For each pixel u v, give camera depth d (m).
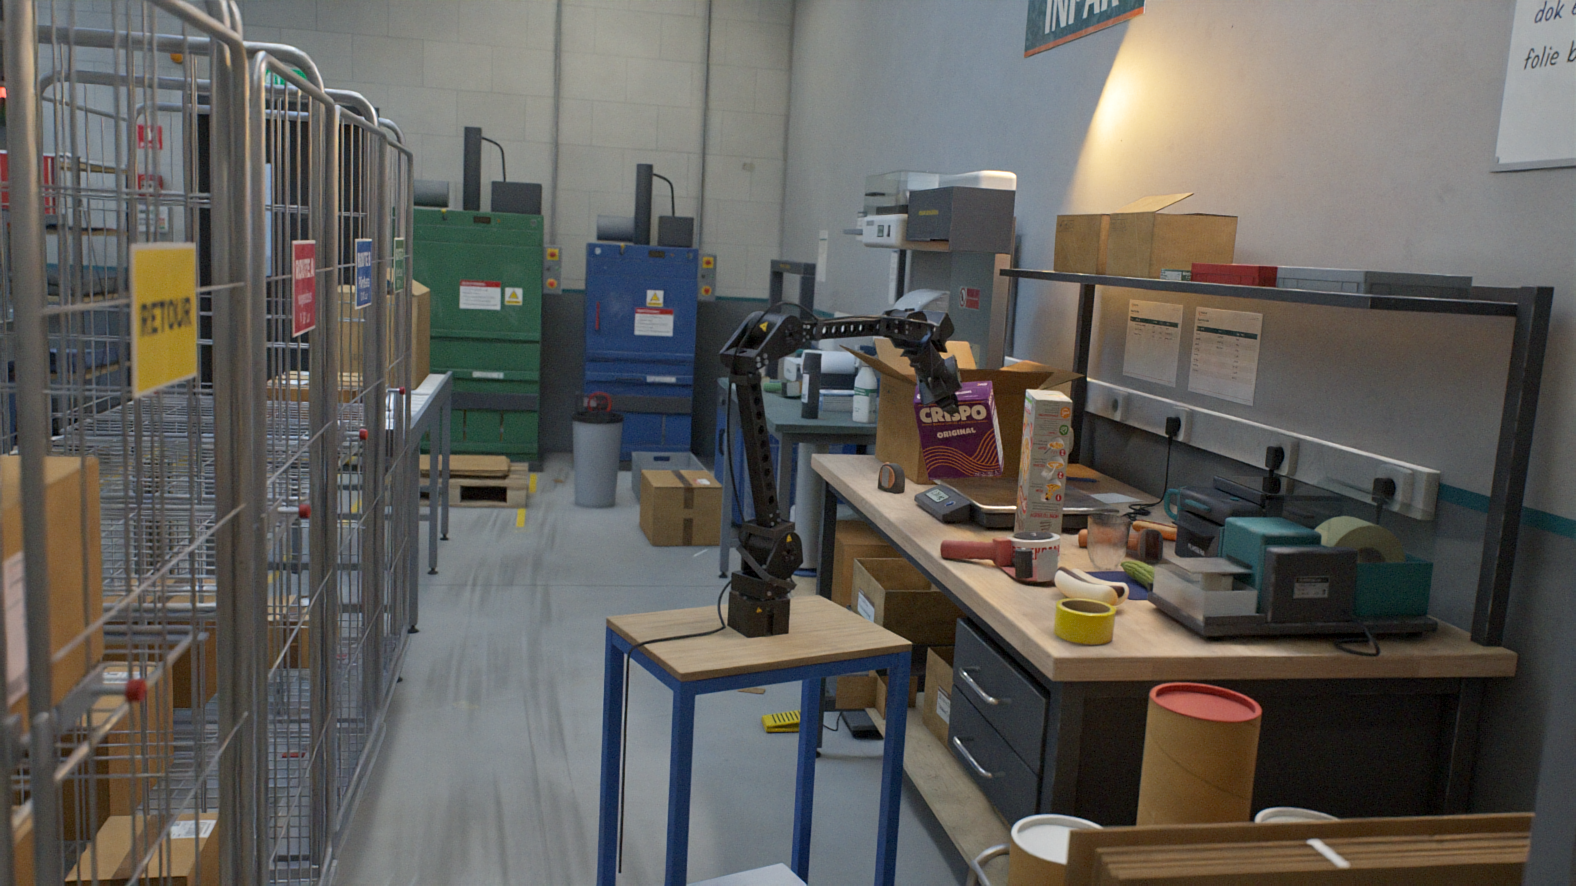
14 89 0.962
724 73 8.485
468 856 3.006
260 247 1.726
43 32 2.216
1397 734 2.098
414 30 8.086
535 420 7.900
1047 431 2.459
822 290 7.413
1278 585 1.999
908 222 3.637
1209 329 3.064
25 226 0.979
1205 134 3.111
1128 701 1.995
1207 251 2.815
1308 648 1.994
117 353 7.456
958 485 2.938
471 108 8.224
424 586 5.250
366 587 3.004
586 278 8.133
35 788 1.047
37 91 1.571
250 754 1.738
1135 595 2.248
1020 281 4.305
